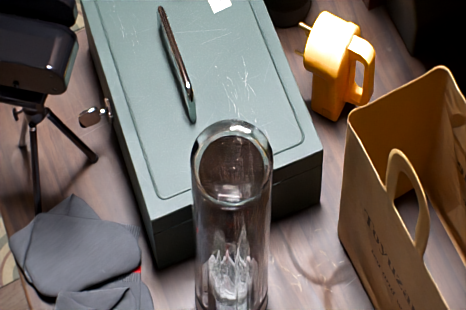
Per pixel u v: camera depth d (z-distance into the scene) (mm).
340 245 1111
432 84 1007
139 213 1131
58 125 1092
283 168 1056
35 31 994
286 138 1066
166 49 1116
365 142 1019
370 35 1226
